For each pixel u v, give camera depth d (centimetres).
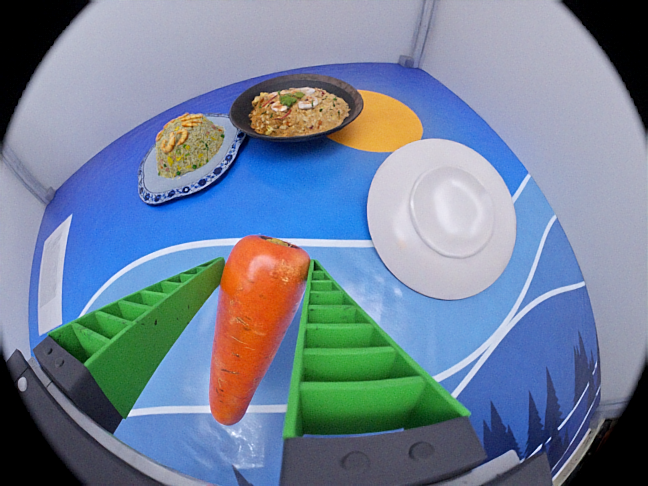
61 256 27.2
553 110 24.0
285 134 33.6
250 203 32.2
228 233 30.2
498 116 40.7
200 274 11.3
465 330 25.3
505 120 39.2
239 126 31.8
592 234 23.9
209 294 12.3
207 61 39.4
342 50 49.9
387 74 52.1
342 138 38.3
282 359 24.0
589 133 17.1
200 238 29.8
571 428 13.4
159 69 33.9
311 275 11.8
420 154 27.6
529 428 17.2
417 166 27.2
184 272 11.2
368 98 44.9
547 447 13.6
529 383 20.9
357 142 37.9
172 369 22.3
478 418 19.9
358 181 34.2
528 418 18.1
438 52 46.6
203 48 35.4
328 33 43.5
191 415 19.9
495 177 25.6
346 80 48.7
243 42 38.8
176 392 21.0
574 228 29.2
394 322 25.9
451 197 25.9
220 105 44.1
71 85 17.3
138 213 31.6
